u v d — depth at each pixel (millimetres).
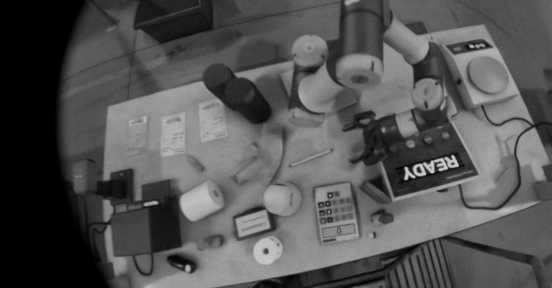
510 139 727
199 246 585
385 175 637
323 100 505
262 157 692
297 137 746
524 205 661
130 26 2097
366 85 397
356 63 348
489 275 1380
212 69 638
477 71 727
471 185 686
